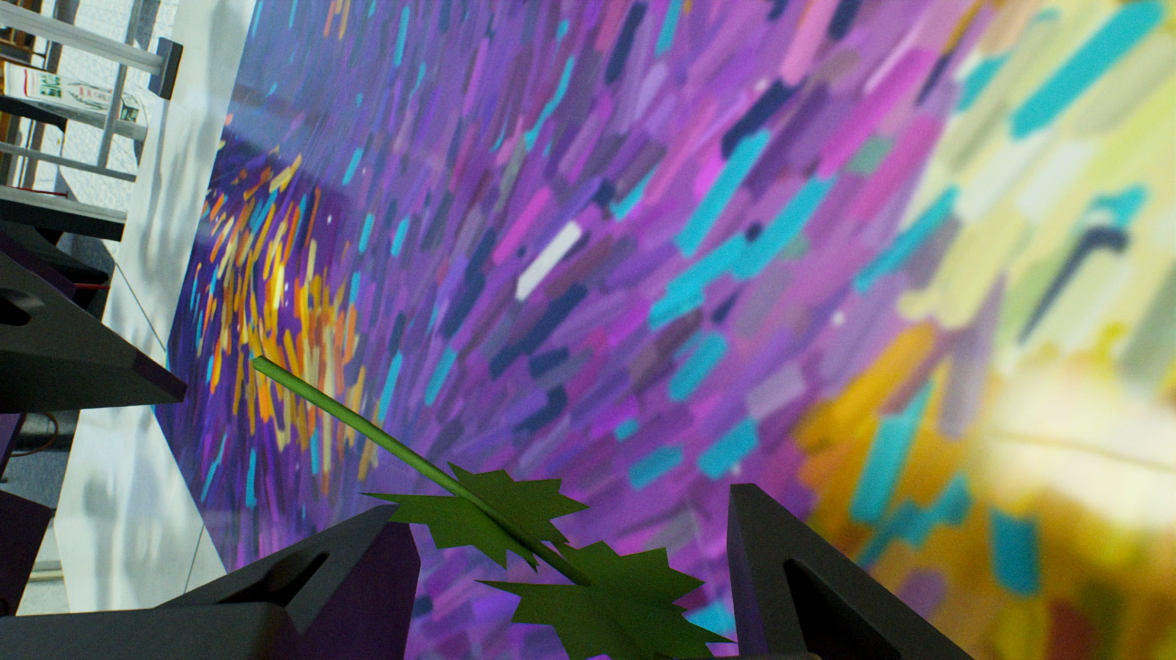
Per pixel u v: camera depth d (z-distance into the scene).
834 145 0.218
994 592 0.173
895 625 0.100
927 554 0.185
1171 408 0.154
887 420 0.196
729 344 0.235
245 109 0.604
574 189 0.298
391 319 0.391
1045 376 0.171
